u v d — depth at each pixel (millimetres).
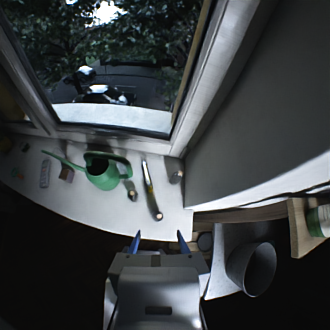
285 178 96
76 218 375
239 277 204
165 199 455
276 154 106
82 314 476
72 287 633
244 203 267
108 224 385
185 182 498
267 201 239
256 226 382
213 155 297
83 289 652
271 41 74
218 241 355
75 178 452
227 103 241
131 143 463
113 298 279
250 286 197
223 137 256
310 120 53
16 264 546
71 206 394
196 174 395
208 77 192
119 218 401
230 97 226
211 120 320
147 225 400
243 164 176
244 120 180
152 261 124
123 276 58
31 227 849
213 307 608
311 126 53
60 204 388
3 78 153
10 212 784
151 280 55
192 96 246
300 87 57
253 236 359
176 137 392
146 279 56
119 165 505
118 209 417
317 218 80
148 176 477
